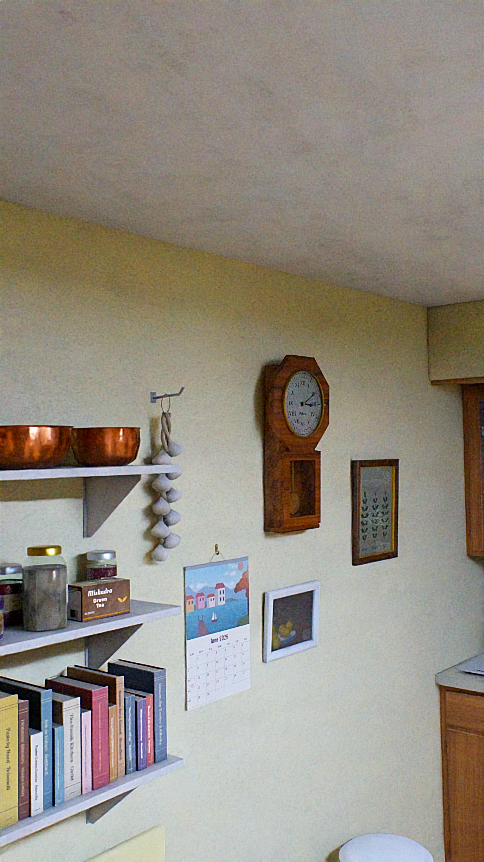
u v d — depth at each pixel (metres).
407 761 3.333
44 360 2.048
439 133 1.604
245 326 2.641
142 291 2.305
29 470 1.714
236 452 2.591
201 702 2.427
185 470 2.415
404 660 3.341
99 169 1.769
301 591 2.777
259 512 2.669
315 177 1.844
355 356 3.130
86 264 2.158
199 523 2.454
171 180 1.847
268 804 2.661
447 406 3.693
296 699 2.789
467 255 2.623
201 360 2.480
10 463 1.739
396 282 3.024
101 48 1.246
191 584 2.407
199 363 2.473
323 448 2.952
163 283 2.368
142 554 2.278
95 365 2.170
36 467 1.780
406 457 3.402
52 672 2.041
